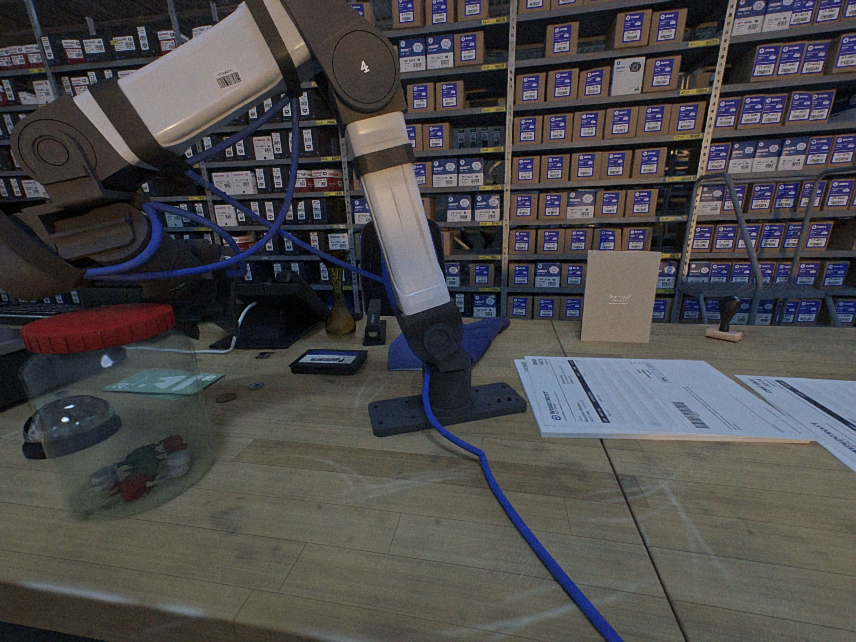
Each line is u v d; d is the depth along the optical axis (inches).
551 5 86.98
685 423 17.09
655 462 15.04
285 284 28.24
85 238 12.78
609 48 89.40
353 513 12.89
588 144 92.74
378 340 29.26
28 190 127.27
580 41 101.11
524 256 103.10
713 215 92.13
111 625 10.70
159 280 14.88
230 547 11.77
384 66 12.90
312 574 10.80
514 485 13.97
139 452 14.56
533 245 102.92
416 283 15.96
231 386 22.75
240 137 15.01
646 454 15.52
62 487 14.70
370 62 12.77
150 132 12.27
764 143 86.90
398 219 15.21
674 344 27.47
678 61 84.55
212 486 14.42
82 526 12.82
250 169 128.26
